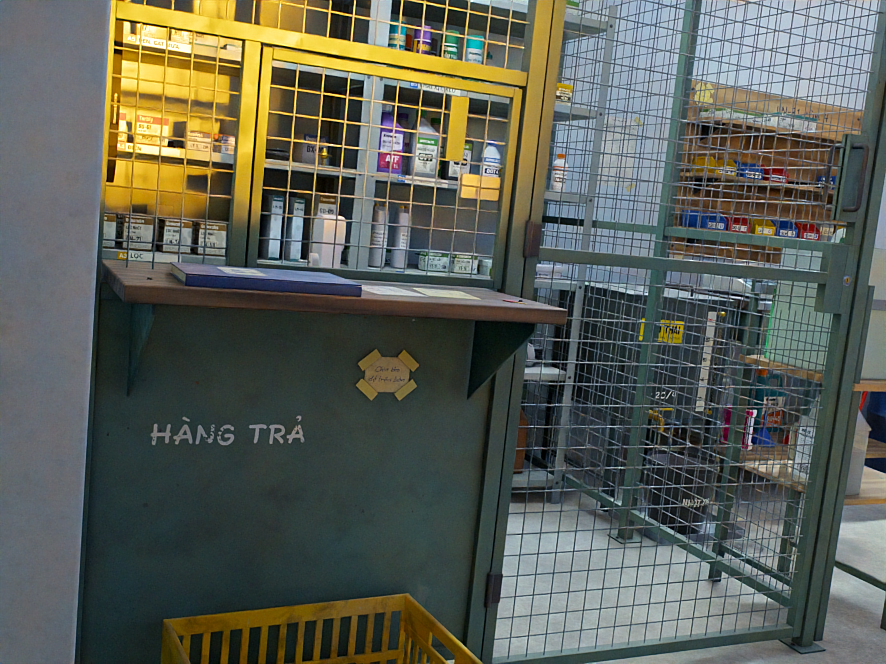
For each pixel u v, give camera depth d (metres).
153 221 3.255
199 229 3.112
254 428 1.930
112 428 1.816
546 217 3.996
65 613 0.349
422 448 2.093
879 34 2.453
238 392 1.905
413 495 2.102
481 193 2.071
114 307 1.784
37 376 0.333
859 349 2.619
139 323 1.678
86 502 1.800
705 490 3.516
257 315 1.897
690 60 3.218
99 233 1.736
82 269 0.333
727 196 4.476
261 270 1.771
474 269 3.549
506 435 2.162
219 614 1.884
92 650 1.865
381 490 2.068
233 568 1.958
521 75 2.039
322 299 1.636
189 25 1.749
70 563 0.347
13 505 0.336
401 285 2.010
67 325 0.334
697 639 2.495
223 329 1.874
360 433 2.027
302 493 1.994
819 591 2.647
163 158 3.295
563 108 3.532
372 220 3.384
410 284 2.060
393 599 2.059
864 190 2.493
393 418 2.054
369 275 1.973
